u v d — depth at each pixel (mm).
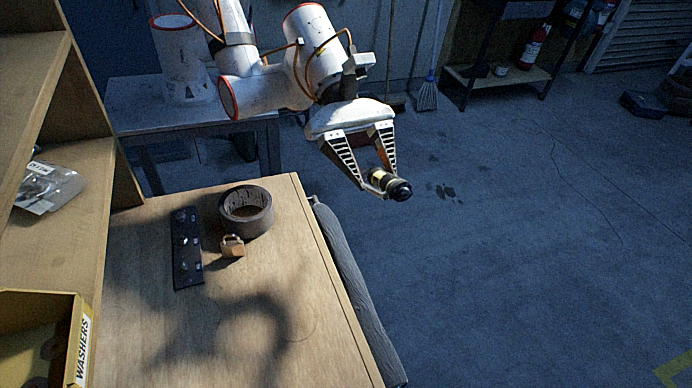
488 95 3048
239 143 2108
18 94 371
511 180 2255
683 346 1539
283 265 663
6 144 314
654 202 2222
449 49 2823
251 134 2032
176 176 2024
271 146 1103
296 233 719
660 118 2994
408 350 1430
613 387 1391
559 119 2861
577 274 1771
